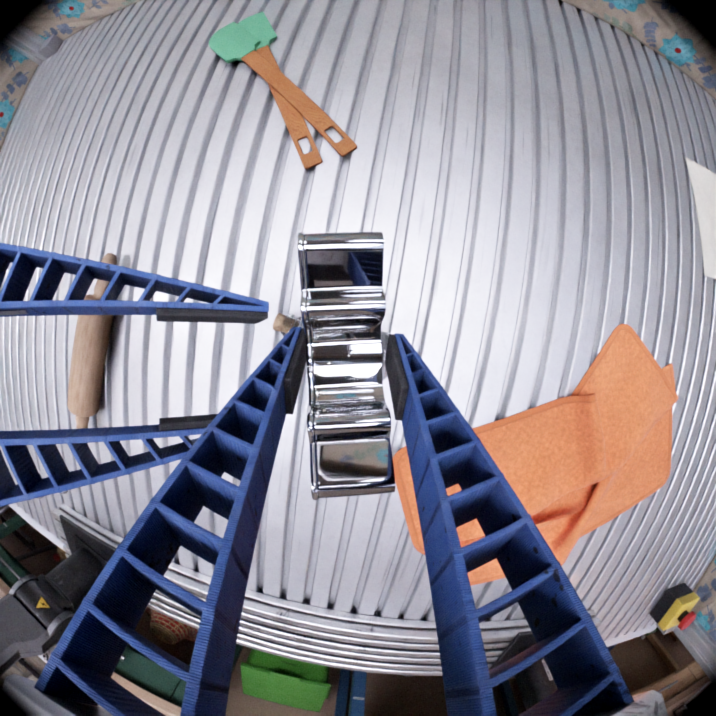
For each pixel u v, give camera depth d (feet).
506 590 1.001
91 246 0.912
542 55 0.683
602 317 0.830
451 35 0.707
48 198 0.898
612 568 0.943
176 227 0.880
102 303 0.199
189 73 0.792
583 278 0.823
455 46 0.747
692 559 0.915
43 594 0.643
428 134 0.786
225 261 0.887
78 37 0.744
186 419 0.255
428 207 0.821
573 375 0.853
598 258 0.794
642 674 2.220
